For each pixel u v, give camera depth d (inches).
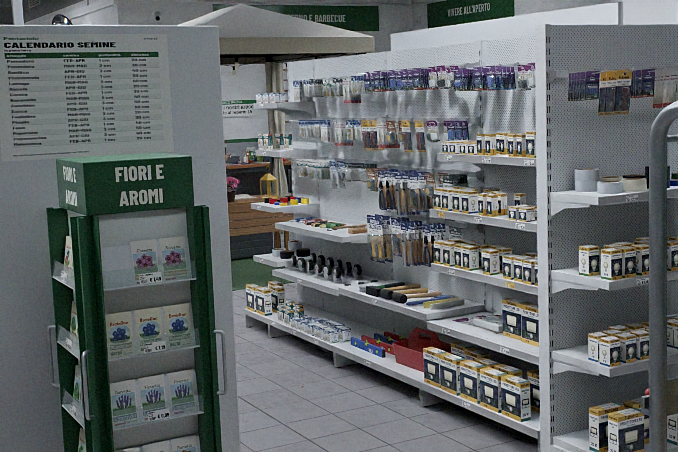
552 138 173.90
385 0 578.94
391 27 584.51
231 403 151.83
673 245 170.91
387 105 252.86
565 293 178.64
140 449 123.83
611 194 167.33
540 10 492.50
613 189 167.94
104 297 120.12
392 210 255.66
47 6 631.54
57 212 128.07
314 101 287.30
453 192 207.50
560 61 173.16
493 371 196.36
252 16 371.71
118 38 138.36
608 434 169.13
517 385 188.51
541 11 491.93
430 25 575.38
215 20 360.16
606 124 183.00
